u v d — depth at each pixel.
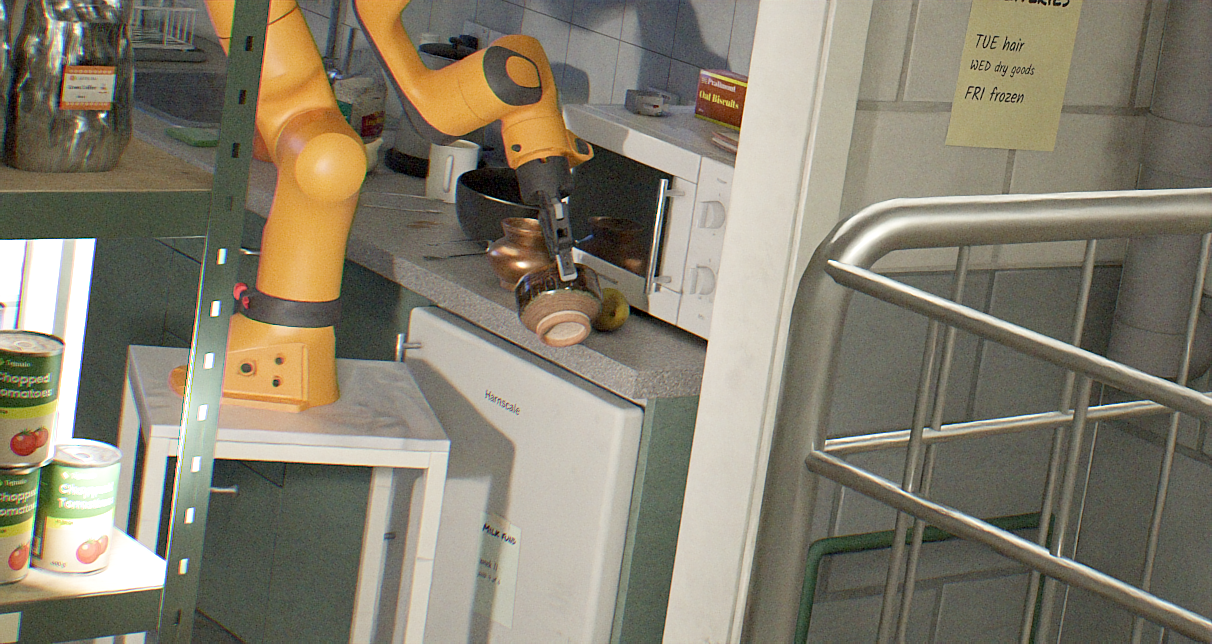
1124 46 3.896
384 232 4.382
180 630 2.620
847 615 3.762
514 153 3.855
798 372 1.205
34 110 2.477
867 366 3.684
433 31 5.277
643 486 3.857
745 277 3.594
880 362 3.699
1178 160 3.759
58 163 2.501
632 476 3.870
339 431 3.607
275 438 3.562
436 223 4.506
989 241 1.273
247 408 3.640
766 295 3.563
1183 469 3.911
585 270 3.856
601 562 3.867
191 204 2.531
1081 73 3.847
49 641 2.530
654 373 3.826
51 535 2.571
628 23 4.837
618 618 3.891
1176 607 1.080
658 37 4.775
